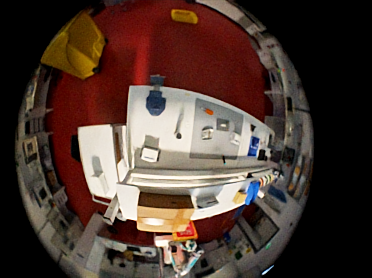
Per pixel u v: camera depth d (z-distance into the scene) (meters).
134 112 0.620
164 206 0.330
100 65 1.101
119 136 1.027
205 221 2.372
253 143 0.751
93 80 1.172
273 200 1.213
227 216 2.515
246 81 1.348
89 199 1.851
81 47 0.405
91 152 0.711
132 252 1.442
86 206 1.927
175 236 0.634
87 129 0.653
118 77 1.242
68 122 1.297
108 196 0.848
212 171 0.745
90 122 1.389
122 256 2.263
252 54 1.030
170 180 0.723
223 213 2.395
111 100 1.342
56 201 1.143
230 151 0.760
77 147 1.170
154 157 0.661
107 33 0.820
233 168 0.820
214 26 0.871
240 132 0.720
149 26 0.925
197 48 1.159
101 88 1.252
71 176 1.636
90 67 0.892
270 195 1.454
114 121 1.444
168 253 0.814
